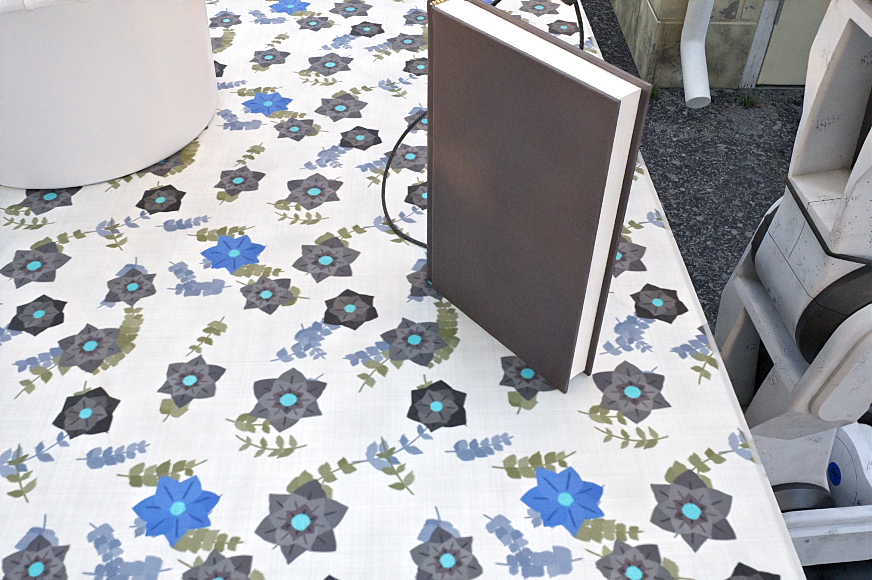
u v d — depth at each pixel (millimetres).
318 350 568
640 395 540
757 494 484
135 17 642
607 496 483
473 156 499
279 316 593
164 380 548
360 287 616
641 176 725
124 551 455
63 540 459
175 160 740
